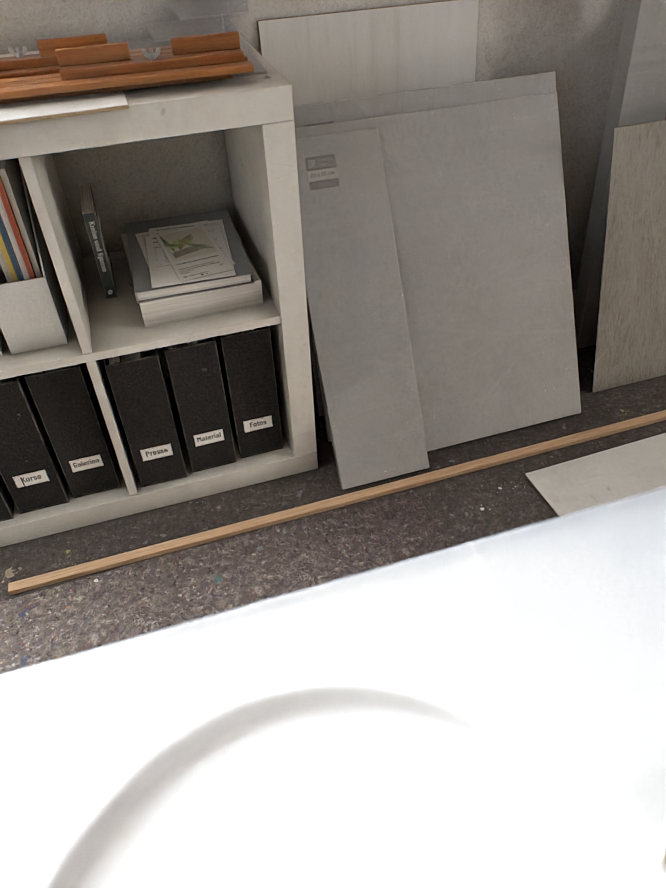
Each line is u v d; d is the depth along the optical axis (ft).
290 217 3.751
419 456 4.913
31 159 3.224
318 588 1.106
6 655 3.965
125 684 0.997
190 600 4.204
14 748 0.932
